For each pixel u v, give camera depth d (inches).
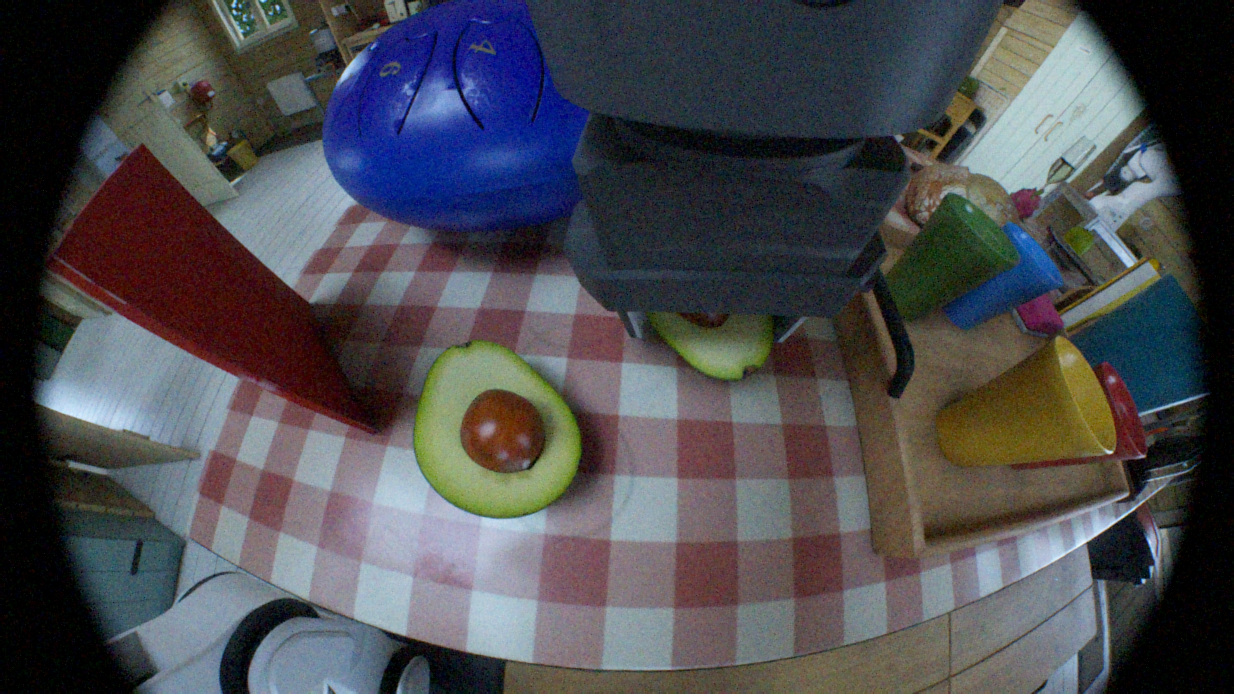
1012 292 6.41
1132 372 3.88
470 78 4.18
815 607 5.09
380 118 4.26
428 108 4.25
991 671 10.58
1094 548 18.48
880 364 6.45
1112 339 4.59
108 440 15.20
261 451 5.56
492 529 5.57
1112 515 5.44
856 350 7.37
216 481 4.96
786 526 5.89
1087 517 5.55
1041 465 5.33
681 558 5.56
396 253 8.76
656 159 2.25
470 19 4.10
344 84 4.36
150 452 21.46
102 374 29.20
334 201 55.72
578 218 4.32
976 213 6.16
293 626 7.64
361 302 7.82
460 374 5.27
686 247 3.27
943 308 9.15
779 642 4.77
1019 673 9.91
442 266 8.55
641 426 6.76
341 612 4.36
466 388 5.17
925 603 4.94
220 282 3.40
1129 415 3.38
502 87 4.35
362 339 7.26
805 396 7.34
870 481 6.20
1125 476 5.43
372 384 6.71
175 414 29.79
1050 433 3.58
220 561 22.48
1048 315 8.35
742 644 4.78
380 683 12.92
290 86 65.75
